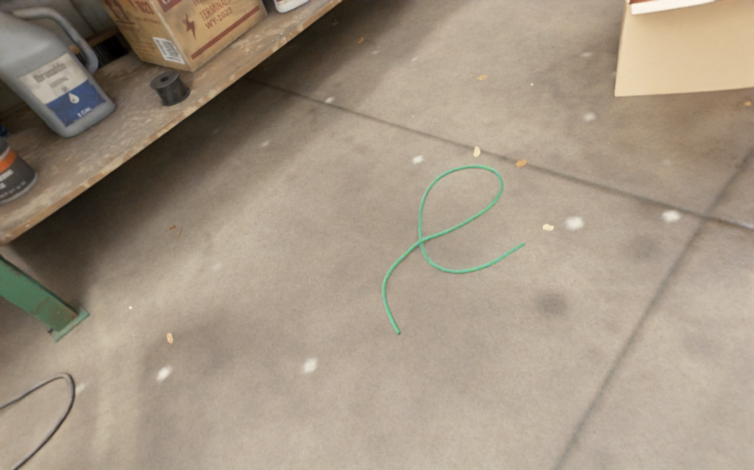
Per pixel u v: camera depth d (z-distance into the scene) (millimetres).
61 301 1087
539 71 1276
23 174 1100
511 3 1546
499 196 1021
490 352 805
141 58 1435
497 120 1193
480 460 705
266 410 846
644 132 1037
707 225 857
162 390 932
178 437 858
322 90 1514
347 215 1114
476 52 1418
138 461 850
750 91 1034
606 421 696
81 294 1176
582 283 844
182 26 1253
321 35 1767
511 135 1143
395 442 752
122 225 1318
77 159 1153
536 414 725
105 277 1194
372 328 895
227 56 1320
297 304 980
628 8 990
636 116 1074
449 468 708
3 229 1029
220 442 831
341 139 1317
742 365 704
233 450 815
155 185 1406
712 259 814
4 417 994
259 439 815
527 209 984
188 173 1403
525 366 775
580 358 762
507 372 776
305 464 767
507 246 936
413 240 1010
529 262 900
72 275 1232
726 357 714
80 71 1193
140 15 1261
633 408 698
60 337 1092
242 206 1238
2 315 1198
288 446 794
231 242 1158
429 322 872
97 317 1110
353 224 1089
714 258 814
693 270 809
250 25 1400
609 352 756
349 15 1814
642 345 751
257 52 1288
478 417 743
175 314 1052
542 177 1030
